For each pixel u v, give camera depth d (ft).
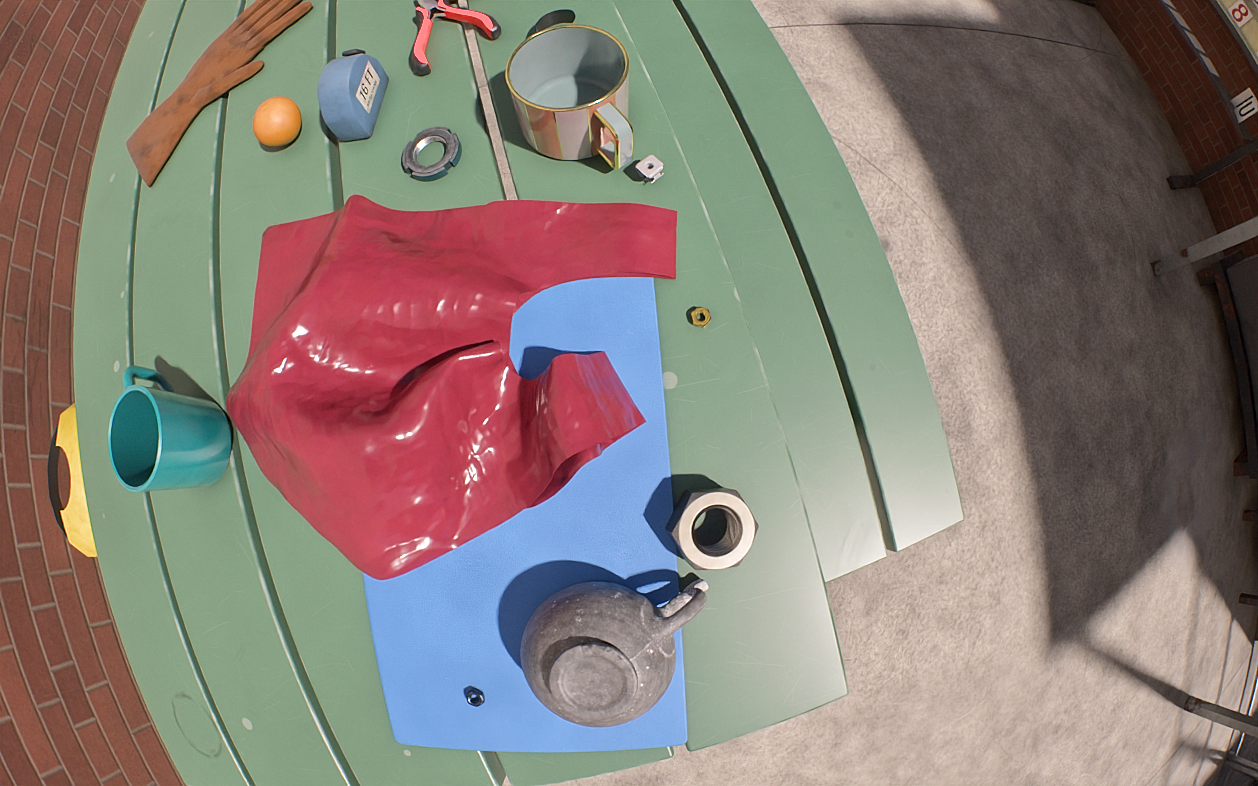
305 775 1.175
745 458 1.262
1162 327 3.720
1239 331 3.199
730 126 2.341
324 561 1.238
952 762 3.377
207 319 1.295
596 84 1.329
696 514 1.140
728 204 2.304
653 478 1.245
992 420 3.635
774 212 2.302
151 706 1.177
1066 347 3.689
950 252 3.750
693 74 2.369
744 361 1.281
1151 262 3.785
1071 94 3.962
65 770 1.007
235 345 1.287
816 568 1.239
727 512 1.181
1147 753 3.254
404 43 1.372
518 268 1.271
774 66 2.379
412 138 1.337
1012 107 3.907
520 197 1.319
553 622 1.043
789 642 1.223
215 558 1.234
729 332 1.287
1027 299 3.723
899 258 3.741
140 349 1.288
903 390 2.234
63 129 1.802
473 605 1.218
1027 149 3.863
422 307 1.156
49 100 1.549
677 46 2.386
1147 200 3.860
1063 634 3.465
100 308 1.304
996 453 3.612
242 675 1.202
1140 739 3.289
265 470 1.176
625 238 1.267
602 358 1.239
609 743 1.187
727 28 2.401
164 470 0.974
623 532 1.234
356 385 1.194
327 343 1.155
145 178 1.310
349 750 1.188
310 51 1.379
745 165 2.322
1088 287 3.743
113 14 1.997
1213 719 2.591
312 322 1.124
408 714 1.190
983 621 3.495
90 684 1.541
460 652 1.207
